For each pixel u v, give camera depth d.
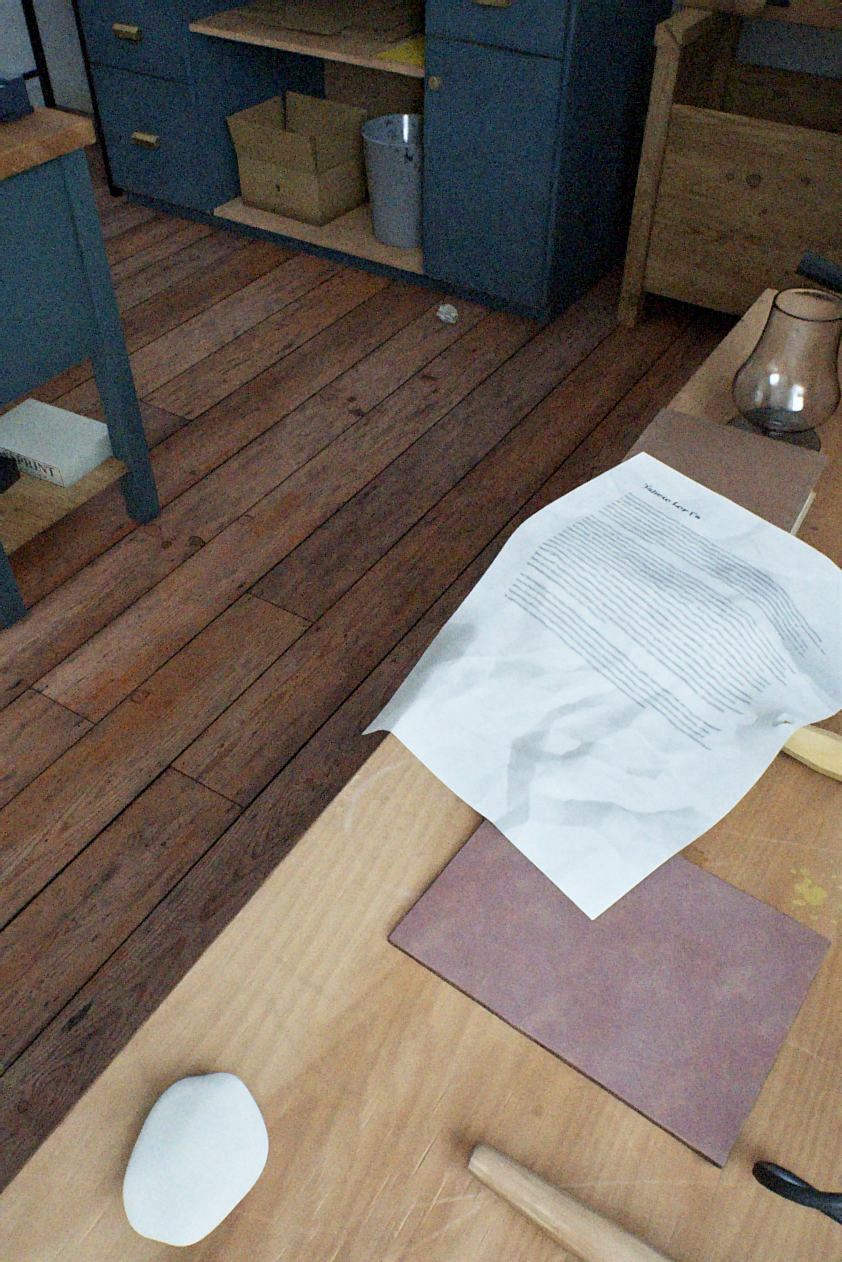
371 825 0.513
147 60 2.885
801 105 2.584
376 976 0.455
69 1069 1.317
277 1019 0.440
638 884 0.484
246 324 2.751
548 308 2.731
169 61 2.846
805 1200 0.359
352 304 2.838
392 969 0.457
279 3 2.854
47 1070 1.316
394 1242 0.379
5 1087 1.300
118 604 1.951
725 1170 0.398
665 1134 0.408
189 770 1.667
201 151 2.992
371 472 2.267
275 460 2.297
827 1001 0.448
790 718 0.531
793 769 0.540
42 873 1.526
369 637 1.892
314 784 1.648
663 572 0.600
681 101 2.503
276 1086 0.420
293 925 0.472
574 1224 0.365
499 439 2.364
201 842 1.567
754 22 2.584
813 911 0.480
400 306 2.832
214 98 2.941
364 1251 0.377
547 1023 0.435
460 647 0.604
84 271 1.745
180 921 1.470
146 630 1.900
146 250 3.078
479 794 0.524
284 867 0.495
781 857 0.501
